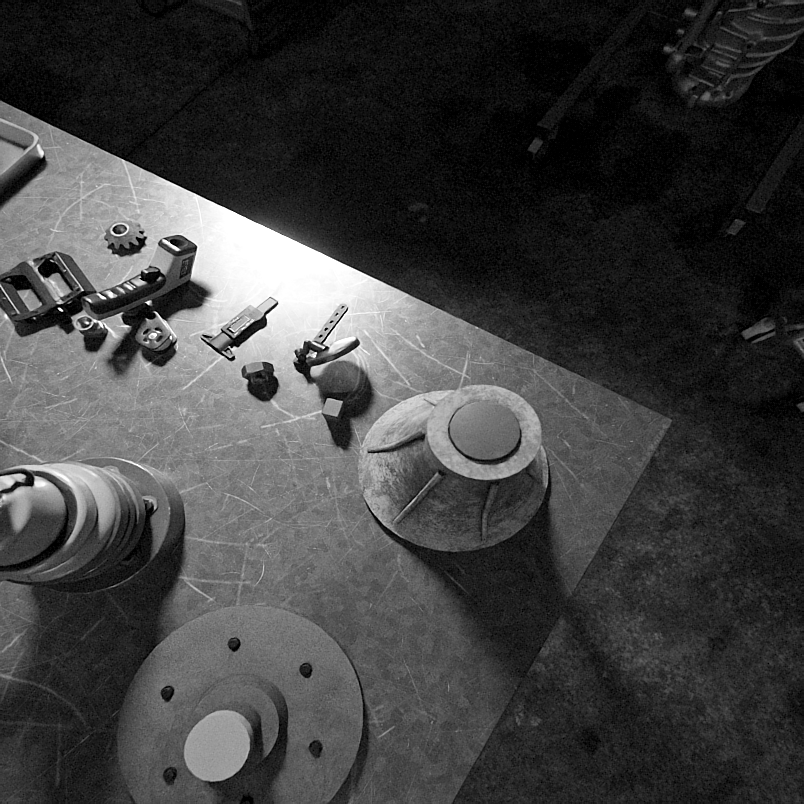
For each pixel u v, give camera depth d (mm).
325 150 1938
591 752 1296
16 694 589
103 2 2193
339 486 670
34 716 582
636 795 1268
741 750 1301
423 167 1913
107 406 705
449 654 604
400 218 1836
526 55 2108
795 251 1797
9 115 876
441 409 446
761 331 1588
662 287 1747
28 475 450
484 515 562
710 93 1610
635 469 679
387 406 706
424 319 751
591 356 1660
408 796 558
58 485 499
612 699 1335
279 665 577
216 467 677
